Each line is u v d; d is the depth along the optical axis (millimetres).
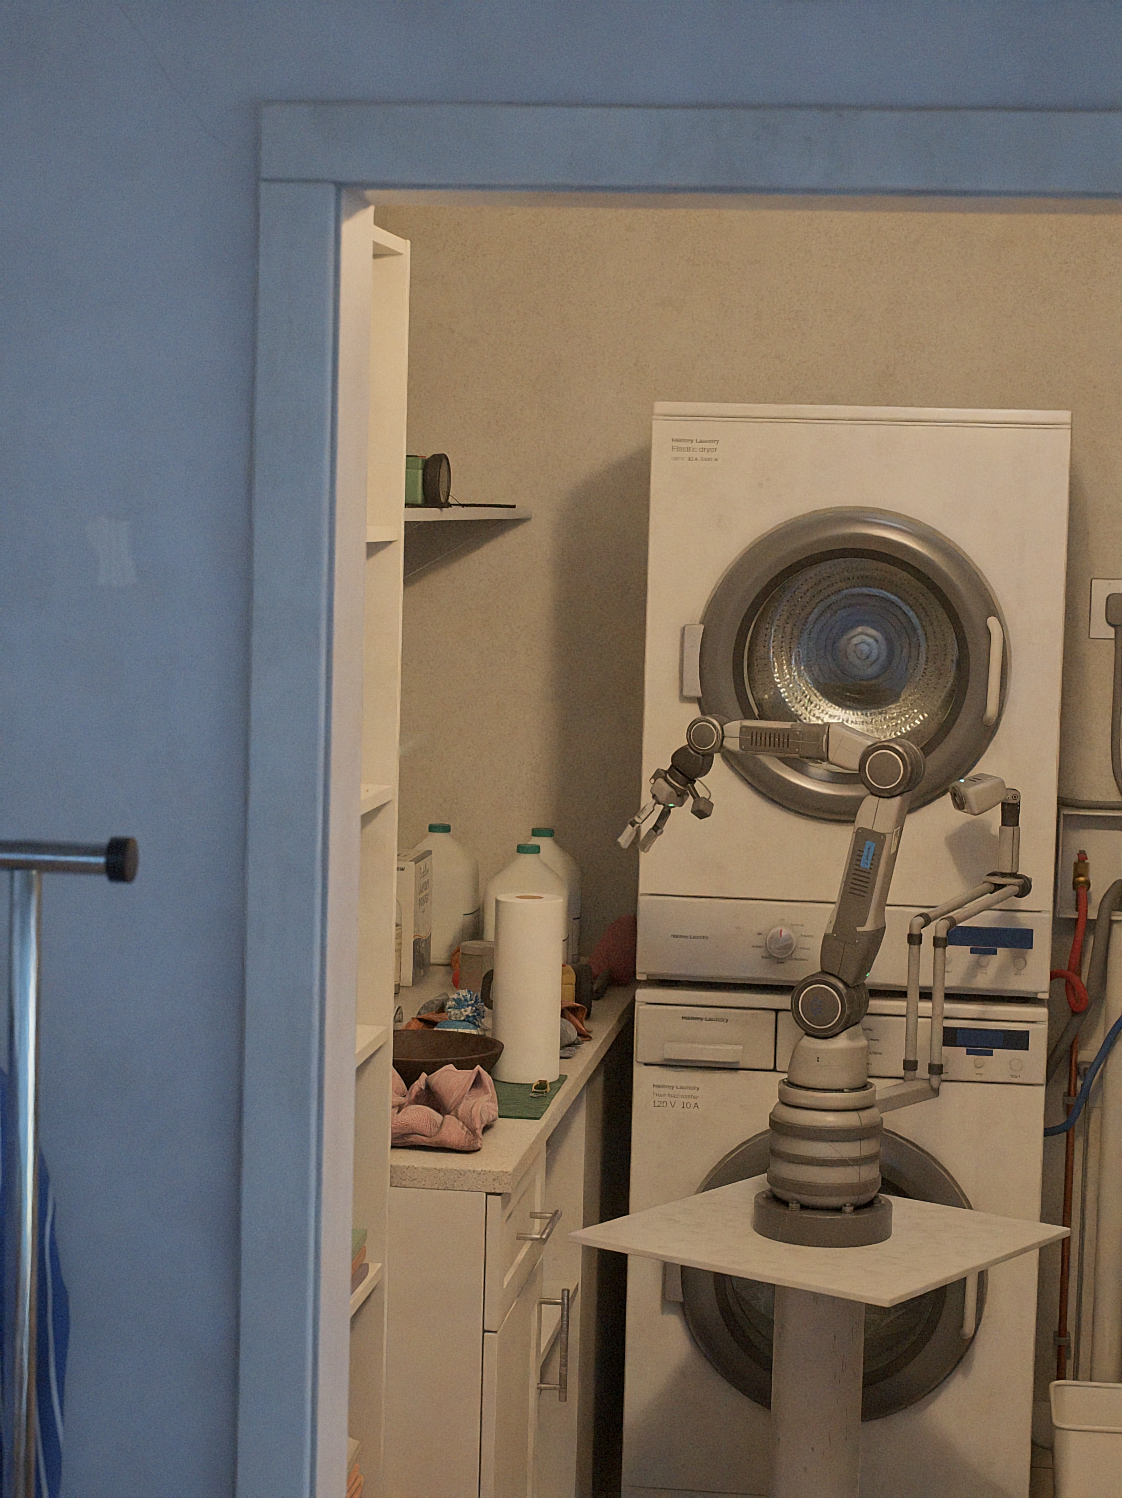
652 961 5046
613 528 5827
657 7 2257
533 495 5843
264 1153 2355
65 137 2326
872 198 2262
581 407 5817
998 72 2228
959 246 5697
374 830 3974
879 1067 5009
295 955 2339
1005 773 4949
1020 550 4917
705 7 2253
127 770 2359
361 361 2394
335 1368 2441
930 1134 5012
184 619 2343
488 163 2270
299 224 2293
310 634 2317
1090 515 5704
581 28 2266
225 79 2305
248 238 2313
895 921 4986
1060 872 5676
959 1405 5042
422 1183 4025
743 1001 5035
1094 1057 5777
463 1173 4016
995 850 4961
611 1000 5387
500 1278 4036
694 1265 4262
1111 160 2209
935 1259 4298
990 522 4920
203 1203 2378
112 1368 2399
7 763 2371
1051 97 2224
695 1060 5050
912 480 4932
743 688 4969
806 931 5007
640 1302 5101
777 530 4943
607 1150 5439
